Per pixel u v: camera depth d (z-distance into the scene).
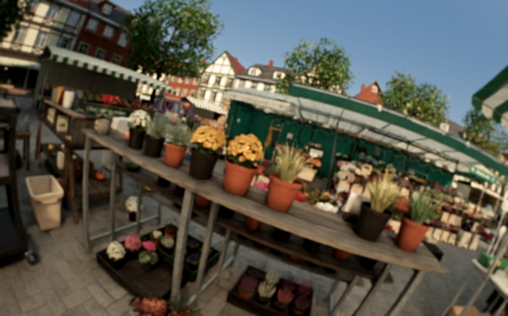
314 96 3.943
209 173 0.818
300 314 1.115
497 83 0.745
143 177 1.264
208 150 0.812
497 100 0.872
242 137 0.726
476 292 0.562
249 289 1.267
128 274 1.114
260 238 0.955
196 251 1.628
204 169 0.795
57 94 1.472
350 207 0.764
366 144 8.093
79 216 1.442
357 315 0.753
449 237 3.364
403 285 1.674
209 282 1.222
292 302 1.330
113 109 7.486
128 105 8.312
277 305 1.180
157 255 1.344
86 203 1.059
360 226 0.621
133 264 1.232
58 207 1.124
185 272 1.272
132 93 10.574
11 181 0.531
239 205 0.652
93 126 1.315
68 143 1.164
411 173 7.210
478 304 0.974
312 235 0.573
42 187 1.160
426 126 3.181
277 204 0.691
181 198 1.148
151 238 1.502
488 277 0.527
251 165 0.759
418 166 7.290
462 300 1.177
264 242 0.942
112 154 2.667
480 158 2.669
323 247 1.002
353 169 4.763
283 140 9.325
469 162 4.016
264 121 9.582
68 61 4.194
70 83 6.595
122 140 1.047
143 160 0.812
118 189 1.818
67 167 1.332
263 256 1.941
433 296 1.395
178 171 0.820
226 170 0.748
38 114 1.669
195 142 0.805
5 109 0.432
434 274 1.897
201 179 0.805
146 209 2.131
